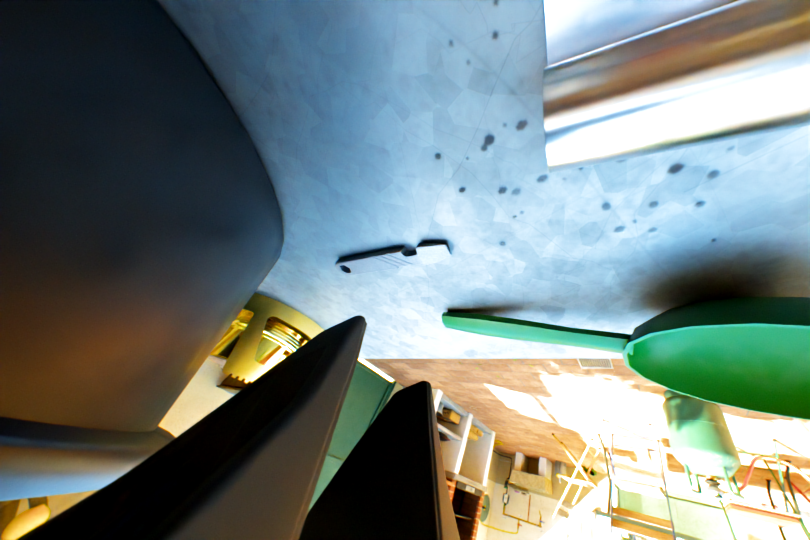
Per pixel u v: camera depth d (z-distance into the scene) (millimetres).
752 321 79
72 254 61
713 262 97
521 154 85
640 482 2120
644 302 120
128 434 85
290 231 149
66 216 60
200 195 89
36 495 56
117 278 70
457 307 164
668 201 85
